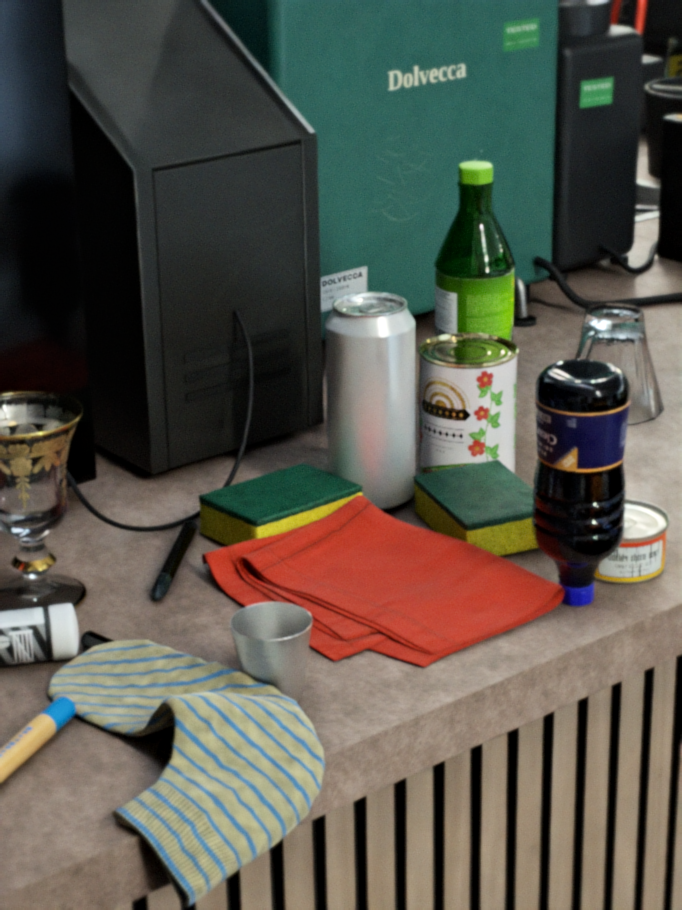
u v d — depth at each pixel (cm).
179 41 152.6
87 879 103.3
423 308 179.9
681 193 199.7
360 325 138.0
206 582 133.6
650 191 232.0
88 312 151.2
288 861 144.1
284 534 136.0
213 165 144.6
